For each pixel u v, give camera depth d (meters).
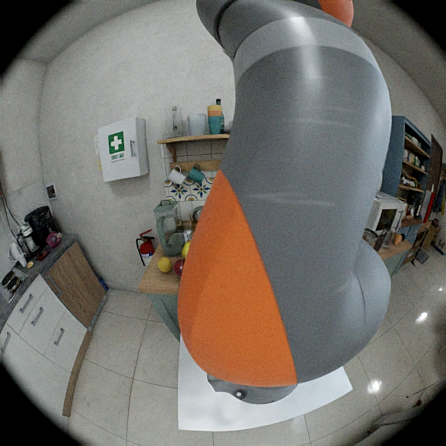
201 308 0.073
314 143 0.050
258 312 0.059
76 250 0.896
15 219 0.408
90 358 0.582
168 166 0.910
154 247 1.177
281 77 0.053
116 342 0.833
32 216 0.531
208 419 0.155
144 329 1.031
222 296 0.067
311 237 0.053
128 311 1.168
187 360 0.319
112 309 1.139
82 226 1.030
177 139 0.693
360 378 0.469
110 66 0.507
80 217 0.991
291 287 0.055
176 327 0.726
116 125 0.641
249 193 0.063
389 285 0.083
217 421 0.151
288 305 0.056
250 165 0.064
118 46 0.427
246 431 0.317
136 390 0.504
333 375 0.227
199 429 0.122
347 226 0.052
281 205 0.056
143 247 1.030
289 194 0.055
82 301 0.829
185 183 0.968
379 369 0.445
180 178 0.863
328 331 0.058
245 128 0.072
